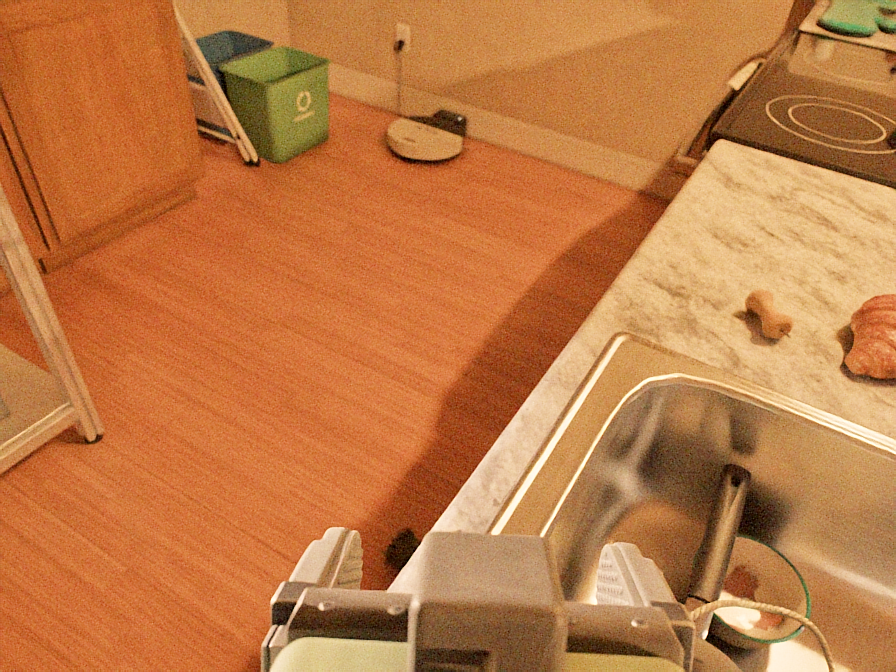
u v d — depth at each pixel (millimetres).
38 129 1808
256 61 2758
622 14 2501
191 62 2316
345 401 1801
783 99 1217
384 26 3039
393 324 2057
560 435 567
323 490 1582
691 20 2396
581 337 670
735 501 613
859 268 812
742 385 633
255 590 1384
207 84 2380
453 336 2037
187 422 1703
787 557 677
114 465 1587
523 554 156
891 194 972
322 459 1650
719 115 1606
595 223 2613
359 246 2362
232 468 1608
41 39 1731
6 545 1414
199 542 1455
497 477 531
